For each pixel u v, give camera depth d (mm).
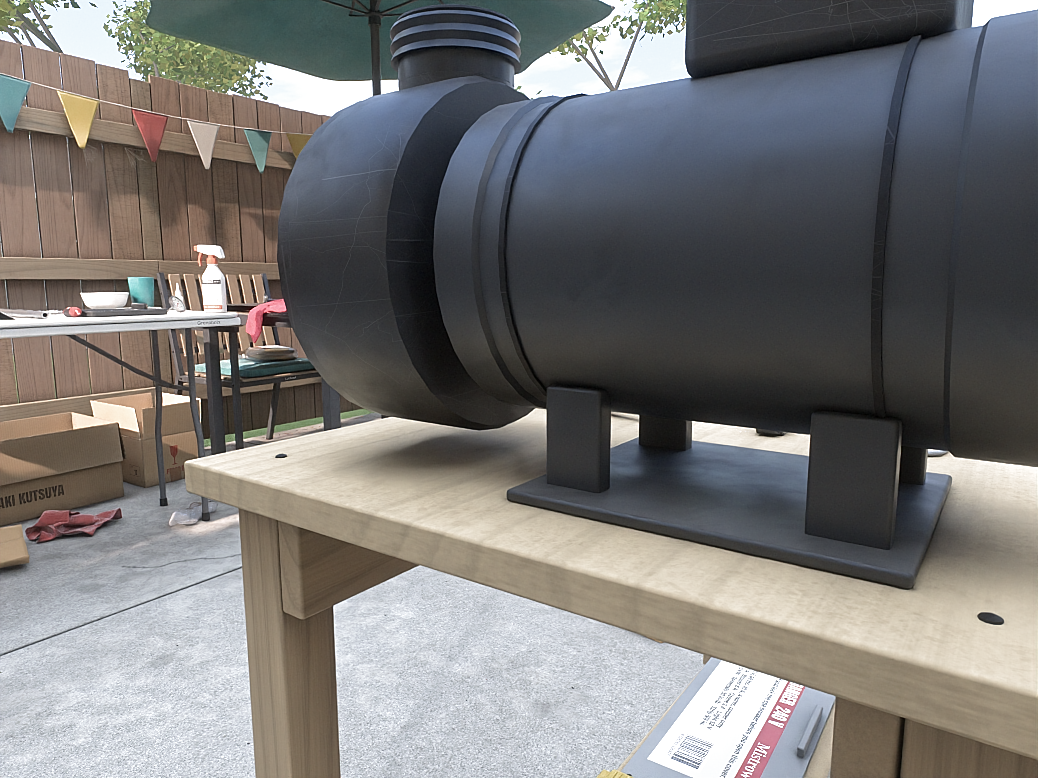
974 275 208
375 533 317
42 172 2934
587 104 315
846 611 220
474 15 373
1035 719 178
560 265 293
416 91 362
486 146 324
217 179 3560
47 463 2541
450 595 1906
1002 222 202
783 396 268
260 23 3270
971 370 220
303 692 421
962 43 232
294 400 4059
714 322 262
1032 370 211
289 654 411
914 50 238
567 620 1764
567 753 1267
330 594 407
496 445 445
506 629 1719
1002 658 193
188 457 3053
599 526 297
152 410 2893
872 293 226
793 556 256
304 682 421
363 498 337
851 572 245
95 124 3046
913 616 217
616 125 291
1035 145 199
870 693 201
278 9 3237
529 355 325
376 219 328
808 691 931
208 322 2295
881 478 253
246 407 3801
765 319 251
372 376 370
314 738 431
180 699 1434
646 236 269
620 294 280
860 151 228
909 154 219
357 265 335
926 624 212
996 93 209
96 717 1375
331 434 478
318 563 398
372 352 354
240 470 387
